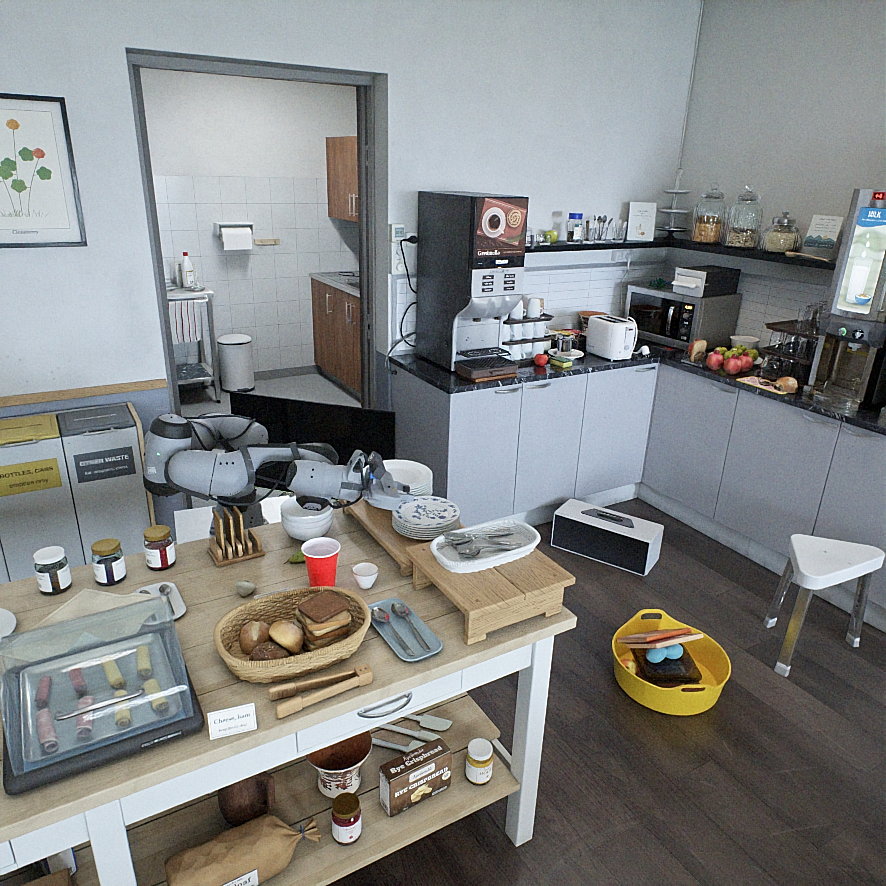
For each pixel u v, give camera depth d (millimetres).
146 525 2897
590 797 2133
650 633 2662
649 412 3811
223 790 1684
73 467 2672
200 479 1722
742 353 3602
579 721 2426
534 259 3800
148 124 4998
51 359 2775
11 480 2576
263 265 5747
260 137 5406
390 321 3484
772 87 3529
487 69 3288
